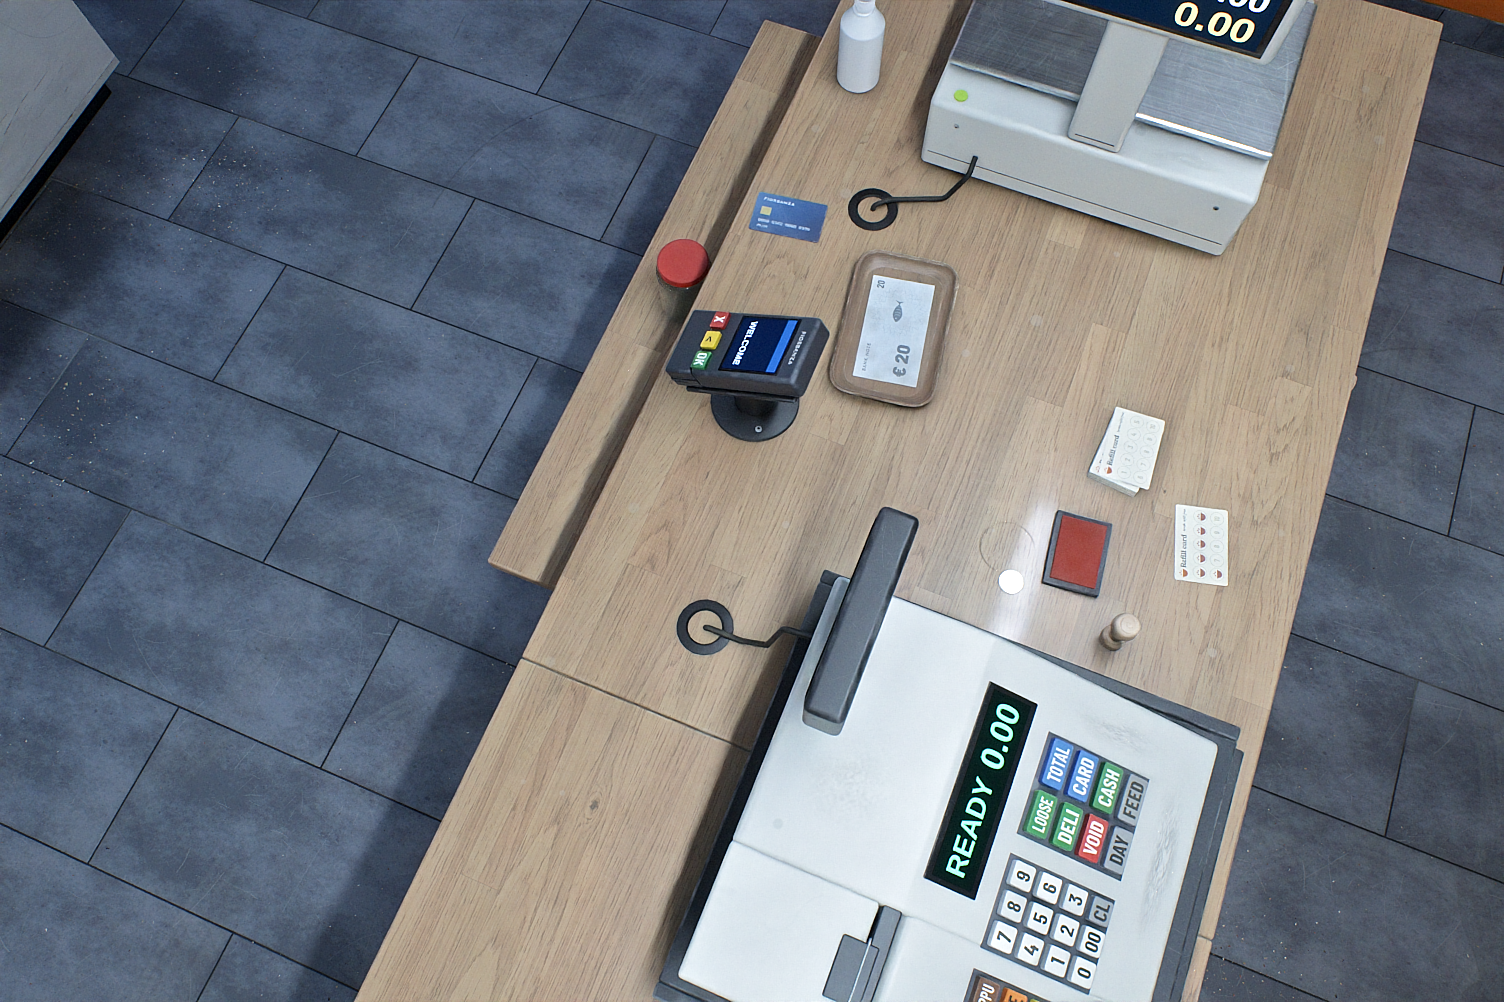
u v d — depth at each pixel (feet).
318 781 6.641
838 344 4.146
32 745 6.737
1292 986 6.188
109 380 7.579
